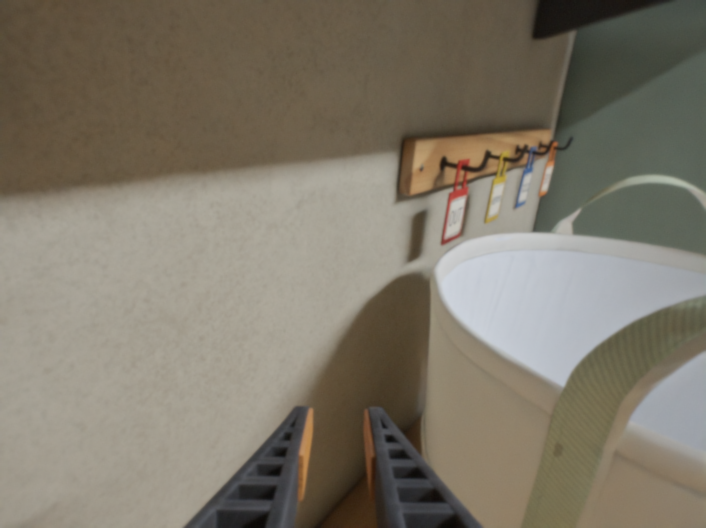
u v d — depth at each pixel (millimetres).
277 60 265
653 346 187
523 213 815
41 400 206
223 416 309
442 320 311
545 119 769
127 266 223
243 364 312
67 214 194
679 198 751
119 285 222
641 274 485
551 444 230
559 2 576
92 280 211
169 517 292
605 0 546
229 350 297
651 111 744
